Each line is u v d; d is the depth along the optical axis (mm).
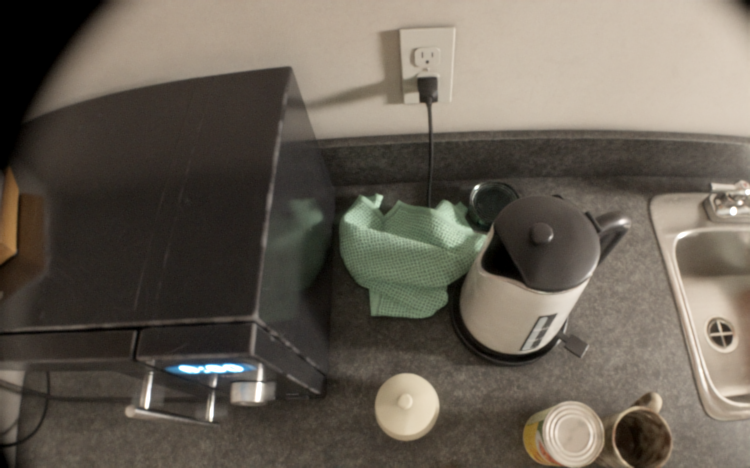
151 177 380
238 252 346
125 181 380
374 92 538
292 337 413
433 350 588
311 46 464
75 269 343
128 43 420
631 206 678
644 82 527
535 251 395
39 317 326
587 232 405
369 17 434
